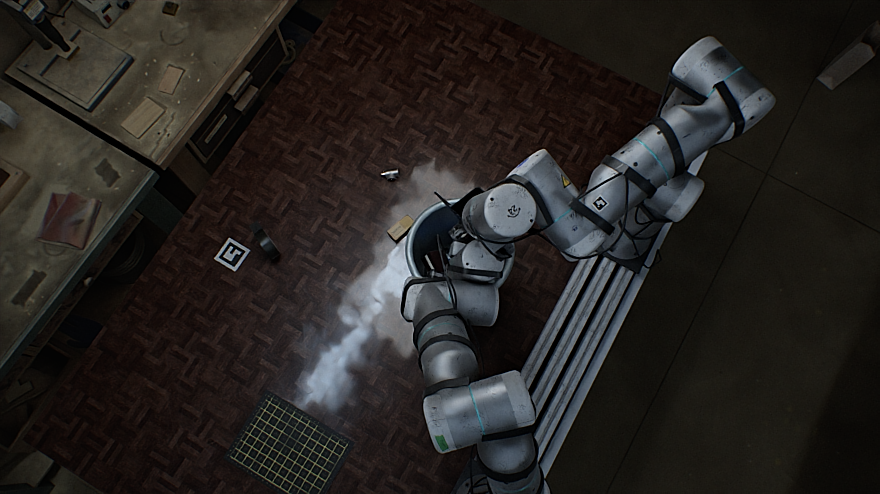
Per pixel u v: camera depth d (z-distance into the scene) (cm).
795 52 307.0
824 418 260.9
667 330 270.4
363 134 209.0
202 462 181.2
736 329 270.7
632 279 196.2
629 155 119.6
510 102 212.4
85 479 179.8
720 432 259.3
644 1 314.3
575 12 312.5
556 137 209.0
